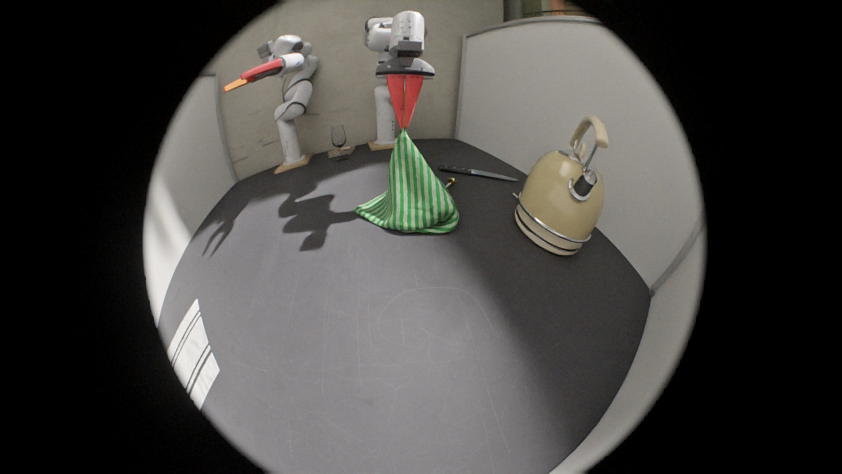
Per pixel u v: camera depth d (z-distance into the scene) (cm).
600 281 25.7
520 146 63.6
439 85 80.7
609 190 33.6
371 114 82.3
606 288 24.3
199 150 25.5
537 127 51.7
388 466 7.4
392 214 33.4
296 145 62.7
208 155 33.3
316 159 71.3
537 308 22.7
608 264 29.3
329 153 72.0
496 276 27.2
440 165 58.0
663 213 16.0
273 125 61.0
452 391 15.0
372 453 8.6
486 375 16.3
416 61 23.5
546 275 27.4
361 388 14.6
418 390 15.1
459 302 23.8
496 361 17.5
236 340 13.9
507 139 68.8
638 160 20.3
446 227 33.5
